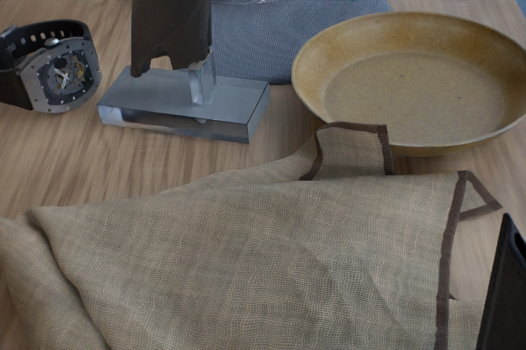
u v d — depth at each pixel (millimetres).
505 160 409
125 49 527
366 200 370
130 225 351
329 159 408
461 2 553
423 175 386
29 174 423
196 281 331
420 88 459
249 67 496
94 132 451
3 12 582
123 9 575
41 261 332
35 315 317
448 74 469
